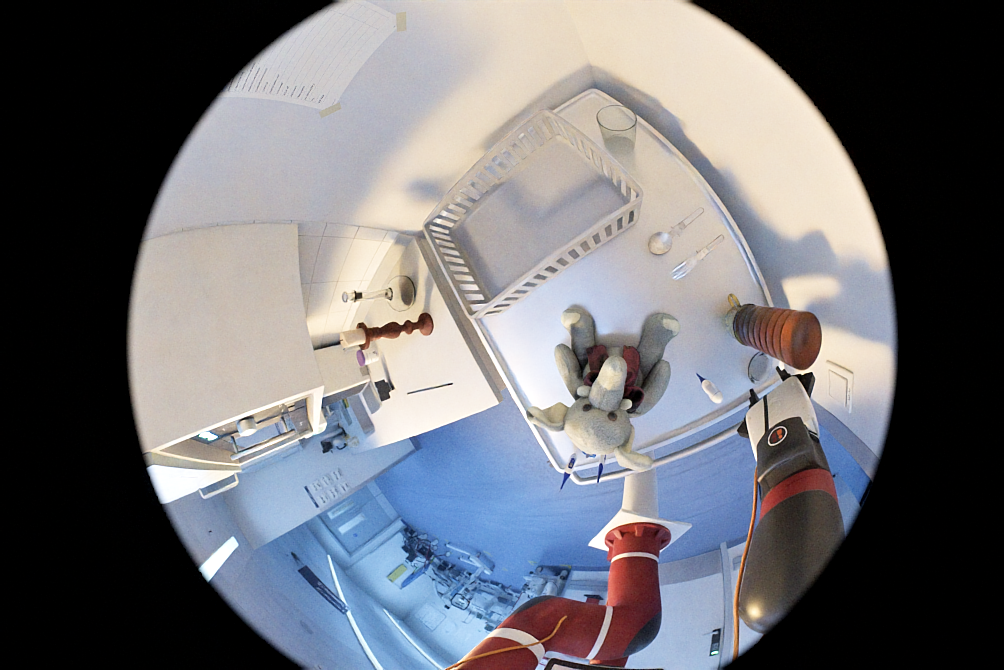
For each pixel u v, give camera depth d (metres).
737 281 0.238
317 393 0.271
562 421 0.280
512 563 2.429
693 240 0.267
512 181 0.397
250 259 0.184
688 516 1.073
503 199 0.417
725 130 0.110
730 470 0.887
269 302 0.215
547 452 0.487
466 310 0.391
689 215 0.250
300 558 1.029
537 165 0.362
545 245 0.400
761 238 0.197
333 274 0.525
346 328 0.855
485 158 0.309
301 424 0.399
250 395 0.151
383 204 0.434
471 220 0.466
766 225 0.165
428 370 0.696
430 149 0.354
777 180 0.083
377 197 0.401
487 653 0.082
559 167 0.344
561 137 0.308
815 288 0.099
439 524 3.201
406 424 0.868
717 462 0.948
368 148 0.262
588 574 1.543
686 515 1.083
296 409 0.295
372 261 0.605
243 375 0.149
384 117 0.215
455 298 0.655
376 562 3.076
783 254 0.154
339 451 1.704
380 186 0.376
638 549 0.326
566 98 0.315
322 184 0.262
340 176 0.278
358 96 0.139
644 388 0.304
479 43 0.124
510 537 2.193
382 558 3.275
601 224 0.253
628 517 0.402
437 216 0.407
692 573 0.828
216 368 0.107
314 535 2.430
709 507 0.972
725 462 0.913
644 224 0.305
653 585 0.210
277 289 0.232
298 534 1.620
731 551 0.682
